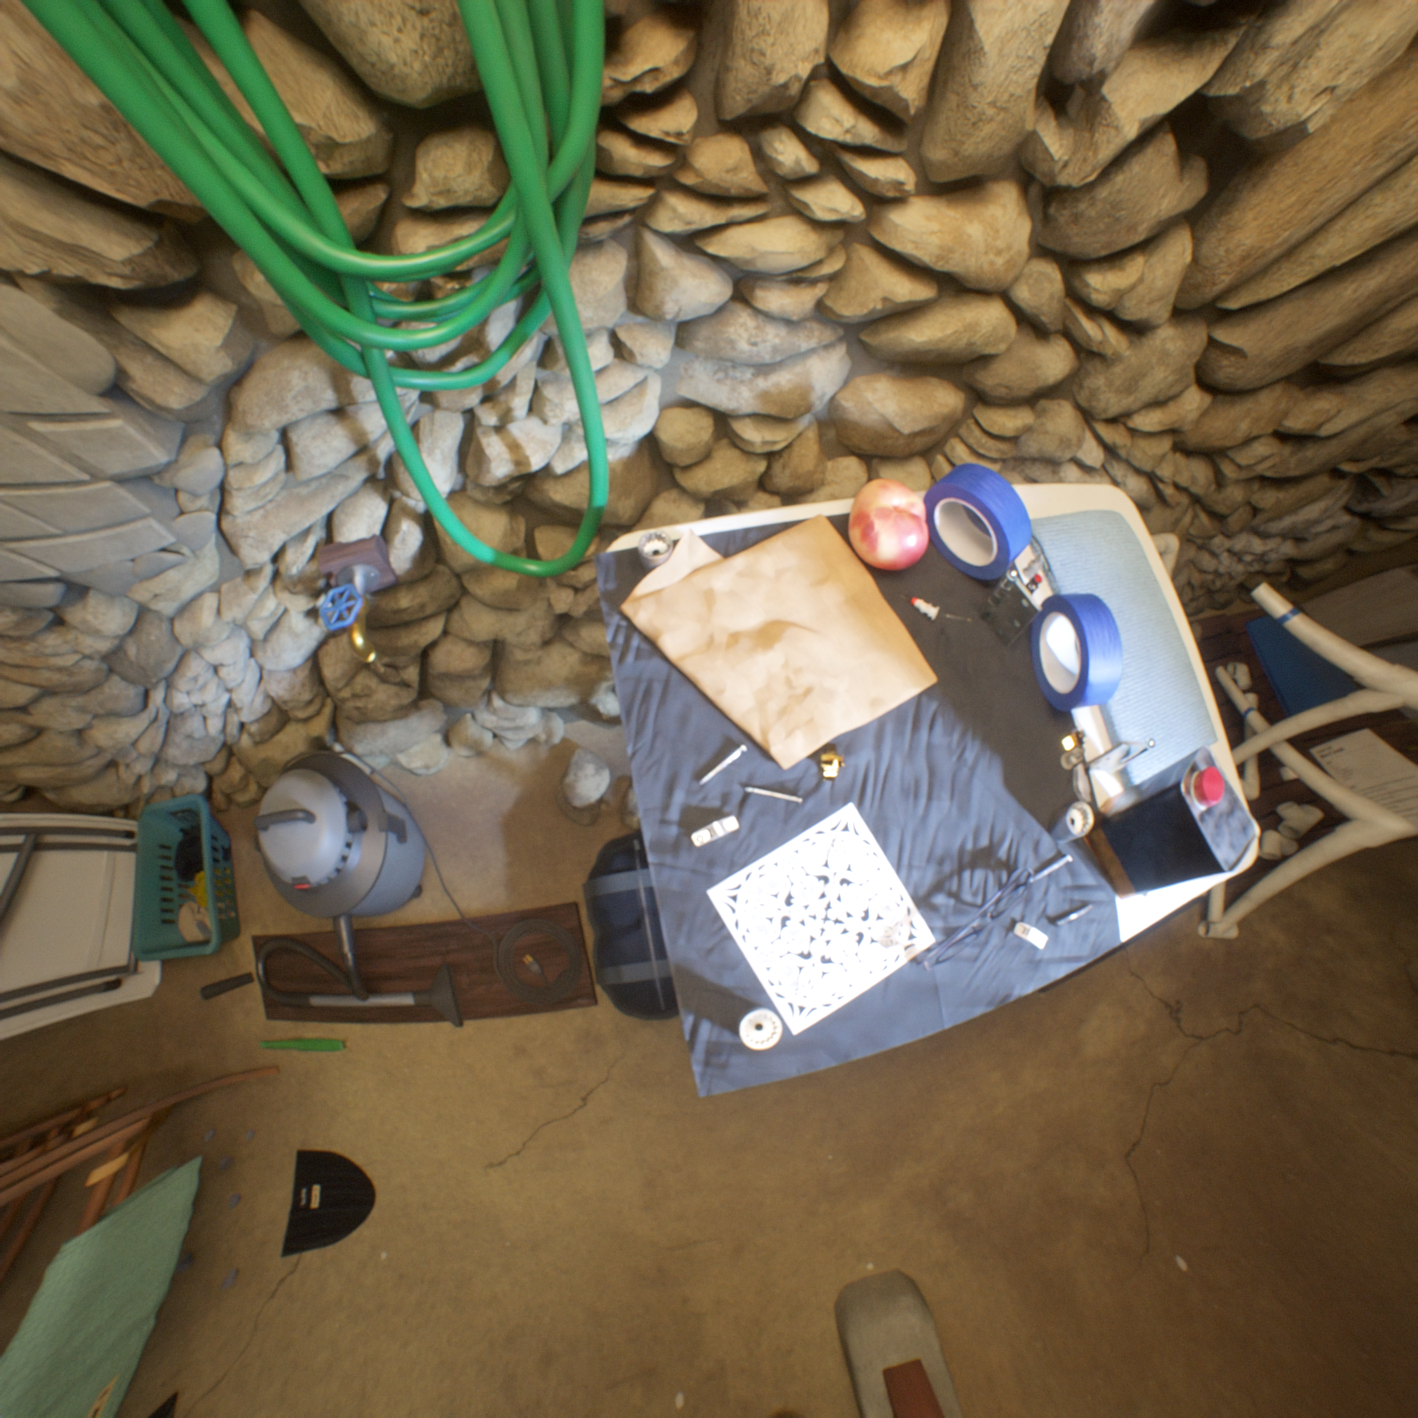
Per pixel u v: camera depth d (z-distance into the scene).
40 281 0.471
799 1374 1.072
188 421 0.589
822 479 0.972
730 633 0.674
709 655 0.657
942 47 0.437
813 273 0.626
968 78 0.423
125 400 0.521
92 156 0.378
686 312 0.657
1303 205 0.603
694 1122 1.299
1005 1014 1.360
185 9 0.368
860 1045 0.549
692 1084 1.332
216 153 0.309
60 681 0.882
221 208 0.297
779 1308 1.108
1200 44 0.474
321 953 1.376
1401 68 0.560
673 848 0.613
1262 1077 1.257
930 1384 0.960
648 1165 1.257
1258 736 1.225
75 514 0.602
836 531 0.724
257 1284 1.135
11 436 0.518
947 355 0.769
